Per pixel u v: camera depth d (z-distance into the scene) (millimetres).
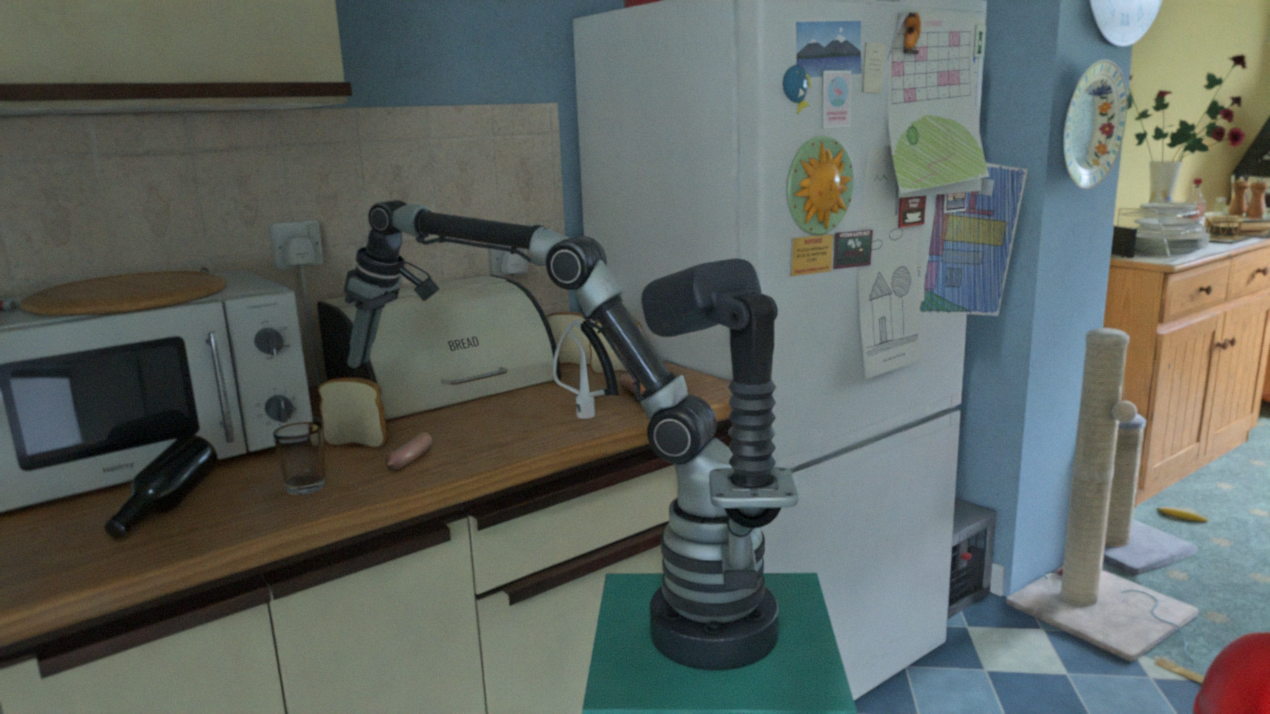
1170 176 3262
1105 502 2417
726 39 1587
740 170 1621
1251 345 3477
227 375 1336
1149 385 3015
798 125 1618
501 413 1563
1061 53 2207
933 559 2200
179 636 1101
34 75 1158
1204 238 3051
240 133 1600
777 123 1584
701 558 1114
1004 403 2487
